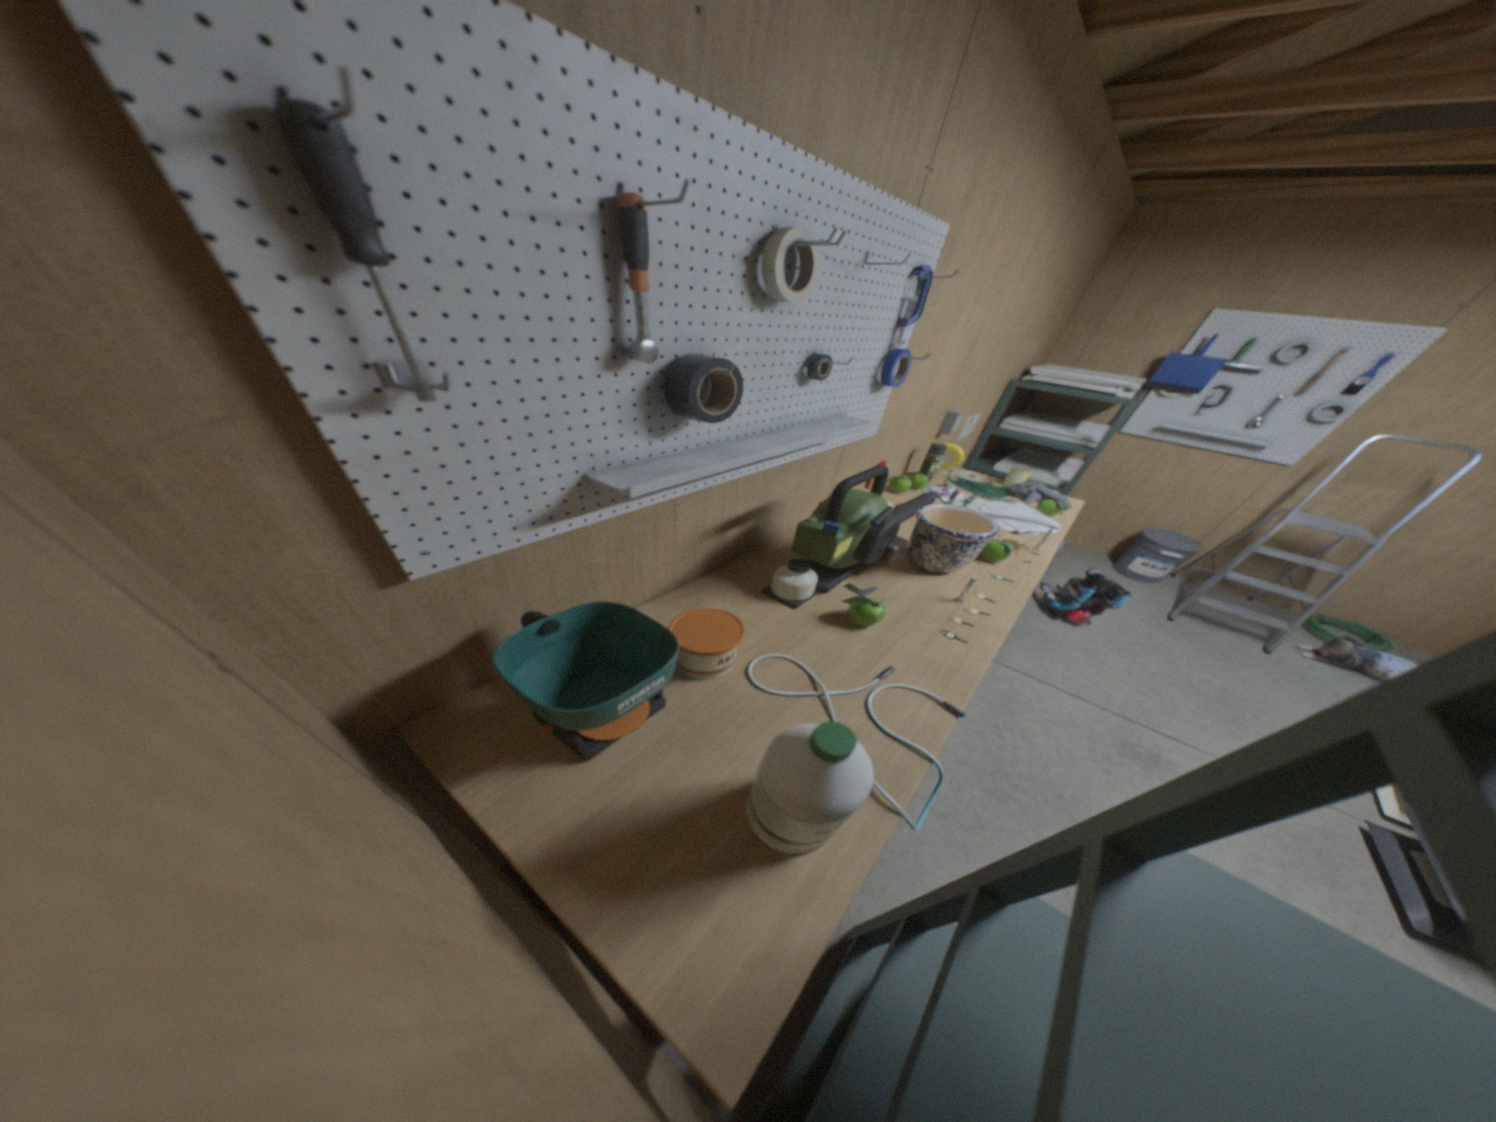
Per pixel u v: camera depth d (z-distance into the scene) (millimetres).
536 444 550
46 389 297
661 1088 537
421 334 407
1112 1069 306
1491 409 1963
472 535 555
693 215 535
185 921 107
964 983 533
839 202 699
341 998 135
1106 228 2080
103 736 136
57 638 158
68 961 77
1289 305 2129
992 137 959
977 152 948
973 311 1435
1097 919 383
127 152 273
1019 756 1619
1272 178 1952
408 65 317
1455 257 1826
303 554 456
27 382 290
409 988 179
